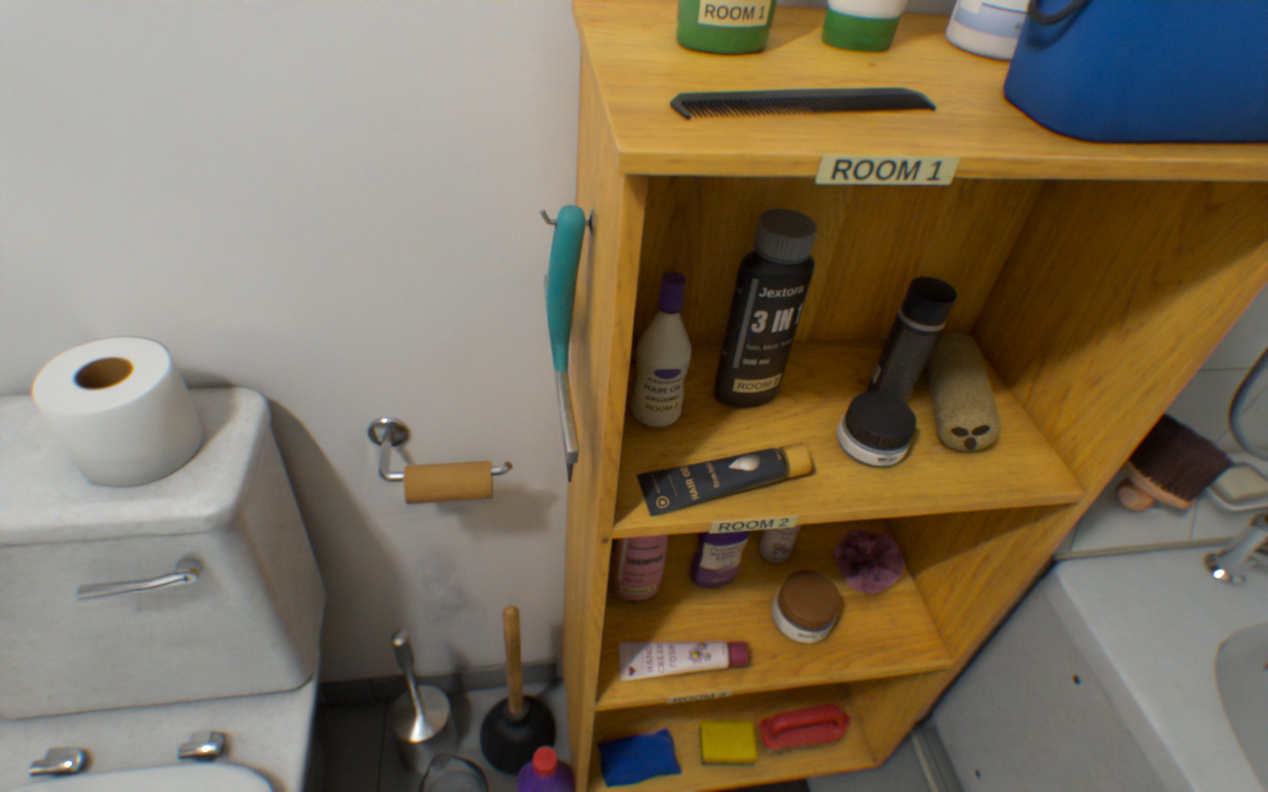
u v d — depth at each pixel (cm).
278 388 83.0
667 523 67.7
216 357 78.8
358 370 83.0
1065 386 77.8
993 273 87.4
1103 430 73.0
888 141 43.5
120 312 73.4
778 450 71.4
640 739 121.4
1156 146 46.8
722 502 70.2
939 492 73.6
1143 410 68.3
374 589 112.1
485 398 89.0
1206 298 61.7
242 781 82.6
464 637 125.7
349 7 58.3
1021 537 85.5
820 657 98.9
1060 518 79.3
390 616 117.8
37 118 60.2
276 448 83.4
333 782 124.2
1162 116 45.2
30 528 65.8
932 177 43.5
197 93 60.8
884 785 131.9
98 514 66.8
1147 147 46.5
